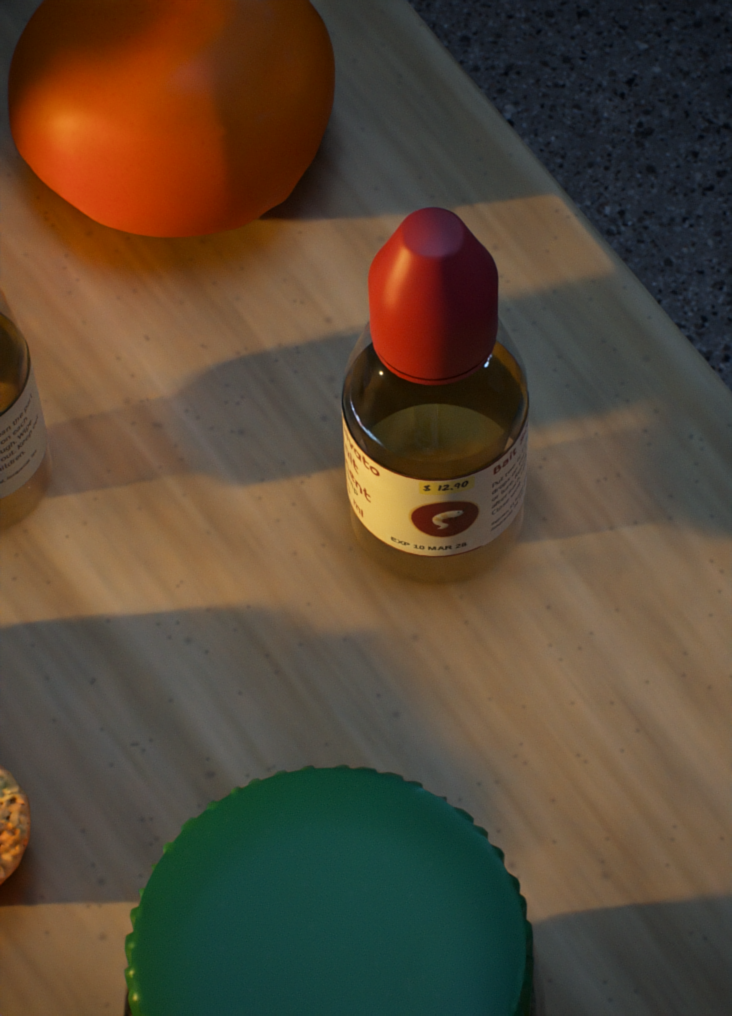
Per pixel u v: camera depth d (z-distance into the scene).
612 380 0.648
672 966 0.581
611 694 0.610
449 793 0.600
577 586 0.623
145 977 0.492
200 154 0.631
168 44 0.632
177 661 0.616
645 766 0.602
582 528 0.630
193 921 0.497
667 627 0.618
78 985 0.581
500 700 0.610
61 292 0.663
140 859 0.594
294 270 0.665
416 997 0.490
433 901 0.498
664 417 0.643
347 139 0.683
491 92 1.773
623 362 0.651
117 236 0.670
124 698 0.612
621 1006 0.577
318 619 0.621
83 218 0.673
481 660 0.615
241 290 0.662
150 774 0.604
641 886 0.589
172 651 0.618
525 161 0.678
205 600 0.623
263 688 0.613
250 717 0.610
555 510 0.632
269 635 0.619
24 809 0.577
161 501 0.636
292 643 0.618
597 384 0.648
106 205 0.642
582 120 1.761
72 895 0.591
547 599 0.622
